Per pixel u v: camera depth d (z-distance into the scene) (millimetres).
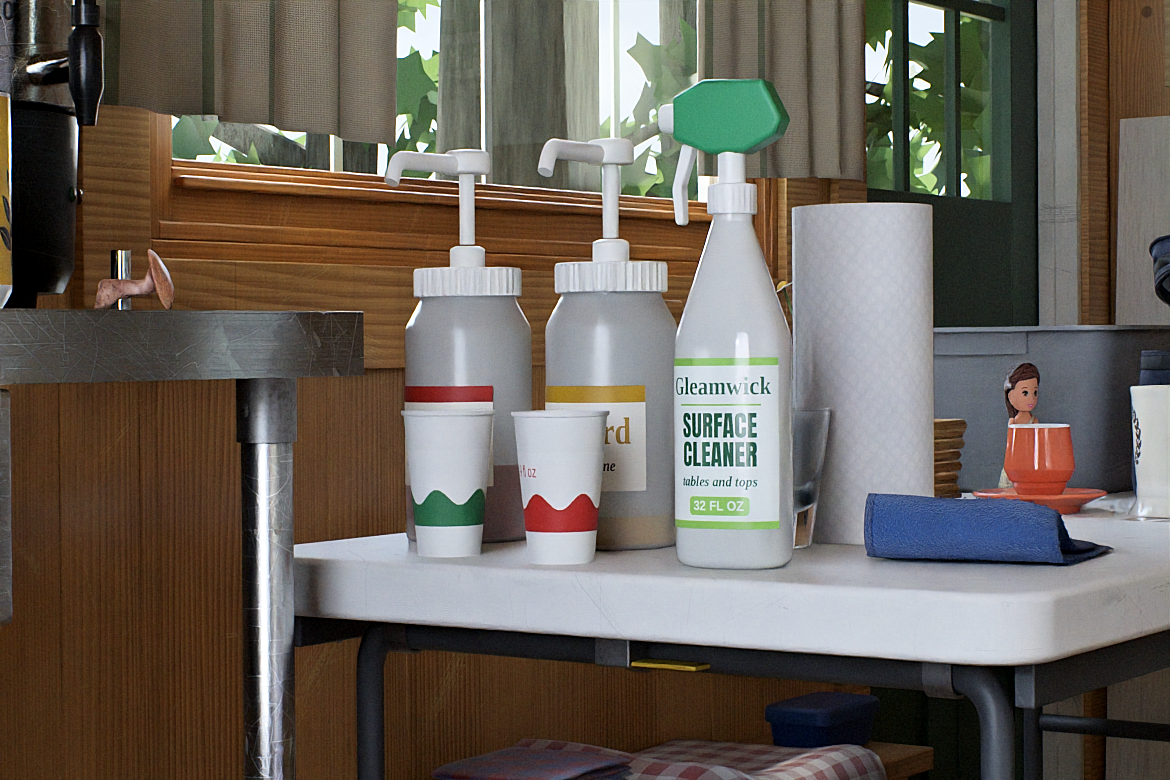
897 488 2042
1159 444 2309
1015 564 1841
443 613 1906
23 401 2334
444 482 1965
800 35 3383
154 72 2366
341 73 2599
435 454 1963
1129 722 3054
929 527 1841
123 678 2443
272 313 1800
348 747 2730
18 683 2329
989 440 2714
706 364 1823
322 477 2693
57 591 2370
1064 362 2650
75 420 2390
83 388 2398
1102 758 4452
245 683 1865
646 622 1791
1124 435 2699
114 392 2433
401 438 2807
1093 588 1703
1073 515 2361
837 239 2042
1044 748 4435
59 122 1859
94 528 2411
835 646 1696
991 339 2691
